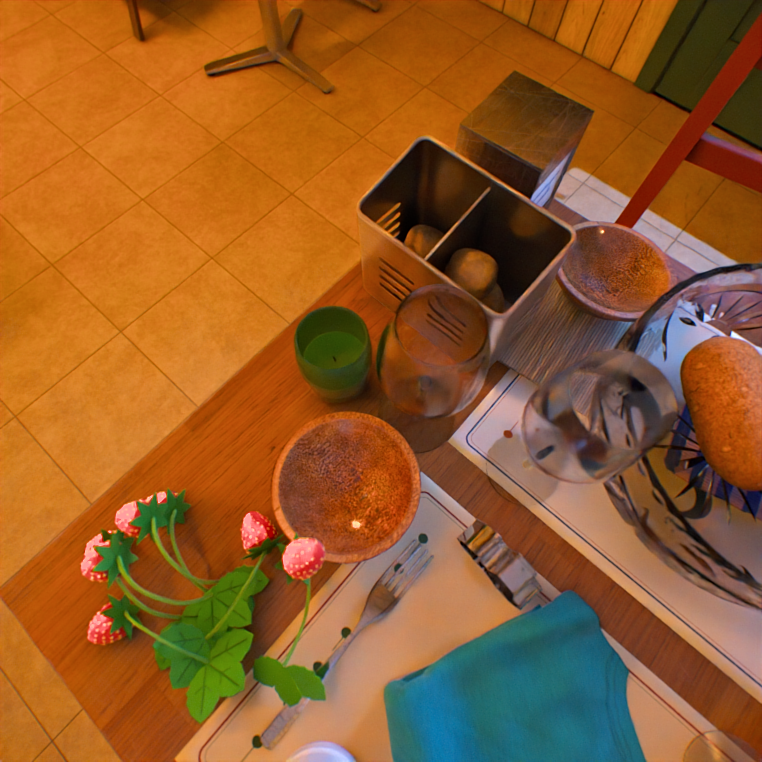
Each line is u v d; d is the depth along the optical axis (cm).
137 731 37.9
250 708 38.5
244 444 46.7
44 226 148.0
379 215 46.9
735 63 64.6
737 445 40.3
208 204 151.7
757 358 42.2
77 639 40.3
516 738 37.0
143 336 133.7
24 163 157.7
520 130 43.8
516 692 37.8
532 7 179.5
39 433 122.9
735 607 41.5
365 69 176.2
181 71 175.1
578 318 51.8
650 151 161.6
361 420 43.4
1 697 101.1
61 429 123.4
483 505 44.7
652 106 169.8
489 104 45.1
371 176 156.6
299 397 48.6
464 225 43.4
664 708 38.7
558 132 43.8
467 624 40.8
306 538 36.5
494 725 37.0
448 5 190.8
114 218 149.3
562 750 36.8
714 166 75.0
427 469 45.9
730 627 40.9
